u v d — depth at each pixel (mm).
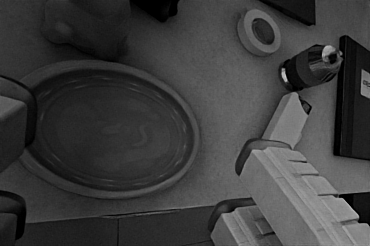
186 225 937
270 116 366
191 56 287
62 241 713
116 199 241
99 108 226
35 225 679
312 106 427
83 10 163
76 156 216
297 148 404
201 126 296
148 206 259
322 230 65
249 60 340
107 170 230
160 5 242
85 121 220
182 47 281
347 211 78
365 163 542
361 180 532
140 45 254
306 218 66
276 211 72
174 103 258
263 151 82
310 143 424
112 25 195
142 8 252
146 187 237
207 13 300
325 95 449
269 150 83
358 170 524
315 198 74
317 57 320
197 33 292
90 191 208
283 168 79
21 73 201
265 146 84
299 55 341
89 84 221
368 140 521
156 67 263
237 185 330
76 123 216
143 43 255
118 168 236
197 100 292
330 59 321
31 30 205
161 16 257
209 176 303
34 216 206
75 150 216
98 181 224
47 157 202
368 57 517
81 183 209
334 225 68
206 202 301
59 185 196
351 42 476
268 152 83
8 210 58
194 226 957
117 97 235
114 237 790
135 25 251
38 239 683
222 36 313
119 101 236
